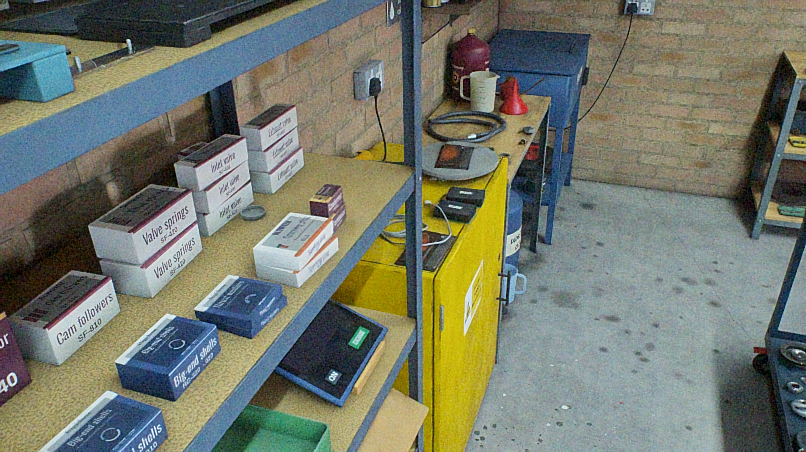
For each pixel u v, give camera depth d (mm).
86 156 1026
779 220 3257
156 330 745
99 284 802
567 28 3599
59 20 694
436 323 1533
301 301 858
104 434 610
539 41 3383
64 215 1002
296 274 873
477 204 1763
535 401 2366
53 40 626
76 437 607
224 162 1013
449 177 1866
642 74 3578
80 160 1016
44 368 751
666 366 2517
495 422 2281
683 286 2983
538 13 3614
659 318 2779
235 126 1332
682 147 3688
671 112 3619
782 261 3153
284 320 823
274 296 825
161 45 597
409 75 1150
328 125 1830
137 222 847
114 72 525
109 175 1080
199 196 979
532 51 3209
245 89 1415
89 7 755
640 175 3846
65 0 815
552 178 3150
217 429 690
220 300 811
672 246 3291
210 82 589
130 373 701
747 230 3419
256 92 1460
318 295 882
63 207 999
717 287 2972
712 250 3251
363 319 1348
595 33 3561
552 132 3905
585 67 3538
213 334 751
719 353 2577
